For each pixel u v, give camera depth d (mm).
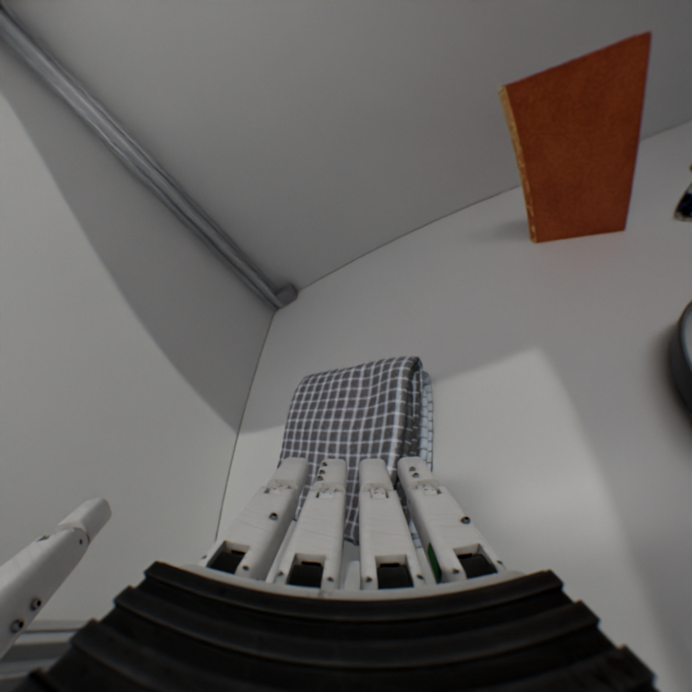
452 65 229
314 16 189
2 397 126
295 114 318
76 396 200
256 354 532
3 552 83
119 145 292
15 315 151
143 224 349
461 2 154
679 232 130
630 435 108
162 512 240
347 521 157
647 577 58
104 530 168
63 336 201
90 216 253
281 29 202
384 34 206
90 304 243
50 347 184
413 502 75
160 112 281
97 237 263
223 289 503
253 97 288
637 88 81
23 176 158
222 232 495
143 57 200
